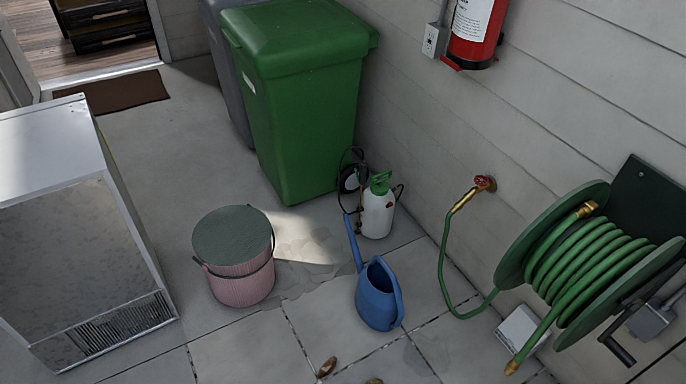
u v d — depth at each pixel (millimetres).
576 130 1203
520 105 1351
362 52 1722
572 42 1126
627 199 1117
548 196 1376
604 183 1001
